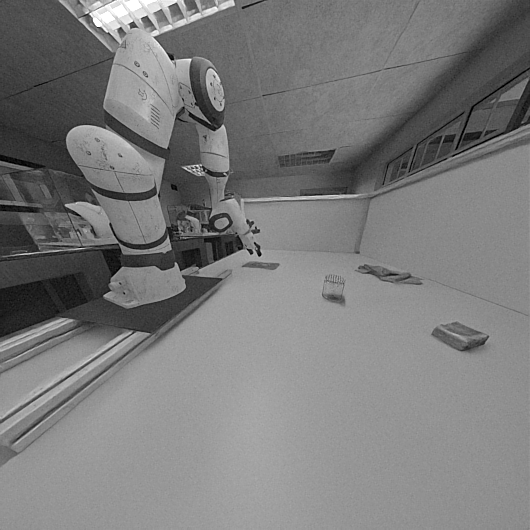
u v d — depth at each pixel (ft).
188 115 1.244
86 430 0.525
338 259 3.428
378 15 2.840
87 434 0.515
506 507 0.383
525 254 1.263
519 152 1.330
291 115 5.365
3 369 0.735
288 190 11.966
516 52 2.844
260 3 2.697
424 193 2.256
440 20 2.905
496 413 0.577
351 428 0.533
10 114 5.362
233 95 4.565
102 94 4.544
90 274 2.857
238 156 8.456
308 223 4.368
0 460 0.457
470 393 0.647
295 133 6.387
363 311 1.284
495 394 0.643
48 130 6.241
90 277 2.860
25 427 0.478
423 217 2.249
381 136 6.574
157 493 0.401
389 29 3.041
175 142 7.088
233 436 0.511
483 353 0.855
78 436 0.510
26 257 2.152
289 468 0.443
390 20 2.910
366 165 8.739
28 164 6.557
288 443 0.495
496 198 1.461
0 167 5.939
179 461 0.456
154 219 1.078
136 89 0.849
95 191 0.836
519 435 0.516
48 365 0.772
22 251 2.310
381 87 4.295
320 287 1.802
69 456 0.465
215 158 1.531
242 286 1.825
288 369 0.754
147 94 0.882
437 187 2.060
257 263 2.939
